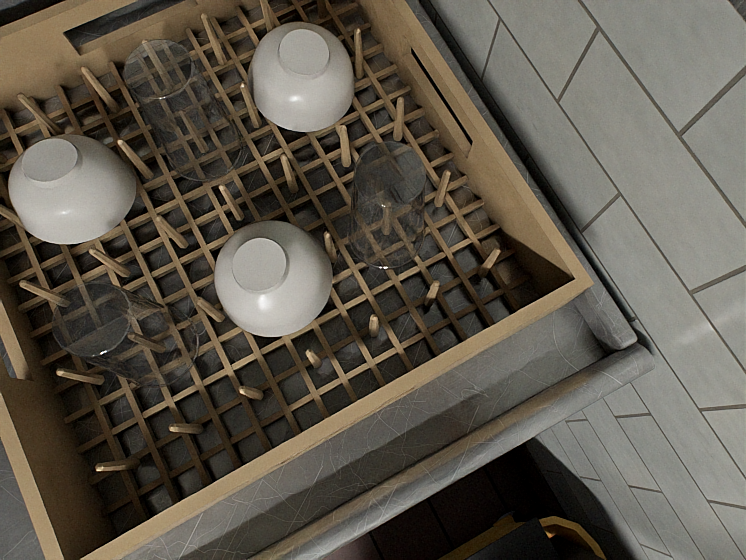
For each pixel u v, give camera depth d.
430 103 0.645
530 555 0.981
